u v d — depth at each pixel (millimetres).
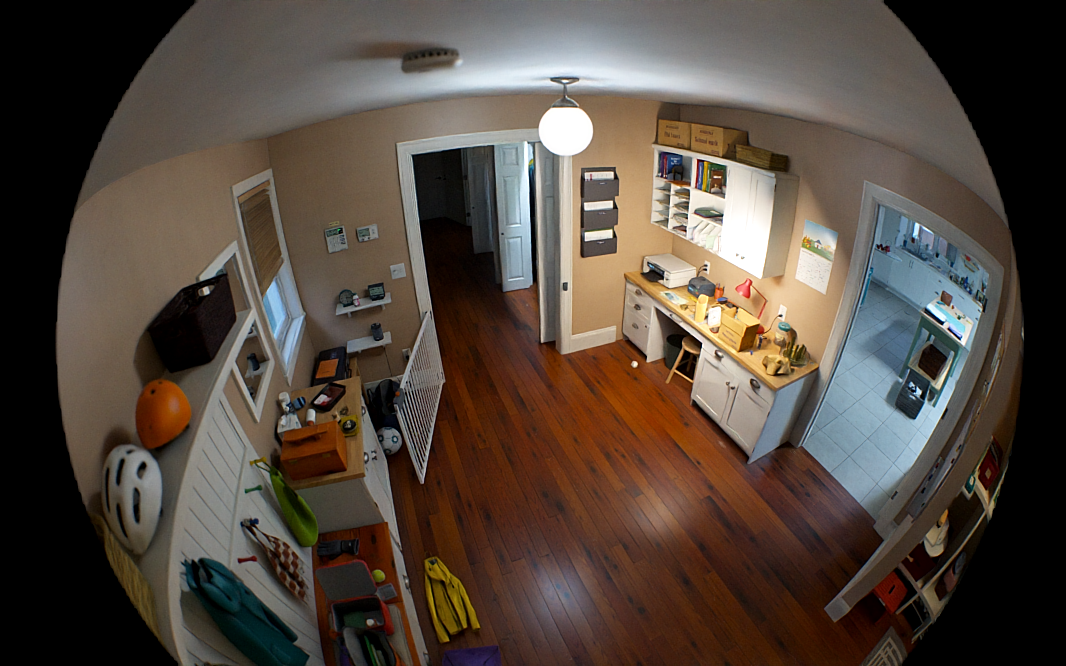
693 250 3635
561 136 1504
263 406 1717
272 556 1169
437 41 563
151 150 509
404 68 654
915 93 268
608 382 3673
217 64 266
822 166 2027
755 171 2301
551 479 2756
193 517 782
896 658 799
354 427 1942
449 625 1751
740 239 2670
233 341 987
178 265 1006
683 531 2305
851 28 197
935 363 2871
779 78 704
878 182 1635
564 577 2097
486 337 4391
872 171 1650
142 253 738
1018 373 606
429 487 2693
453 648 1688
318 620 1360
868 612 1384
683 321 3191
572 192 3273
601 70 1135
